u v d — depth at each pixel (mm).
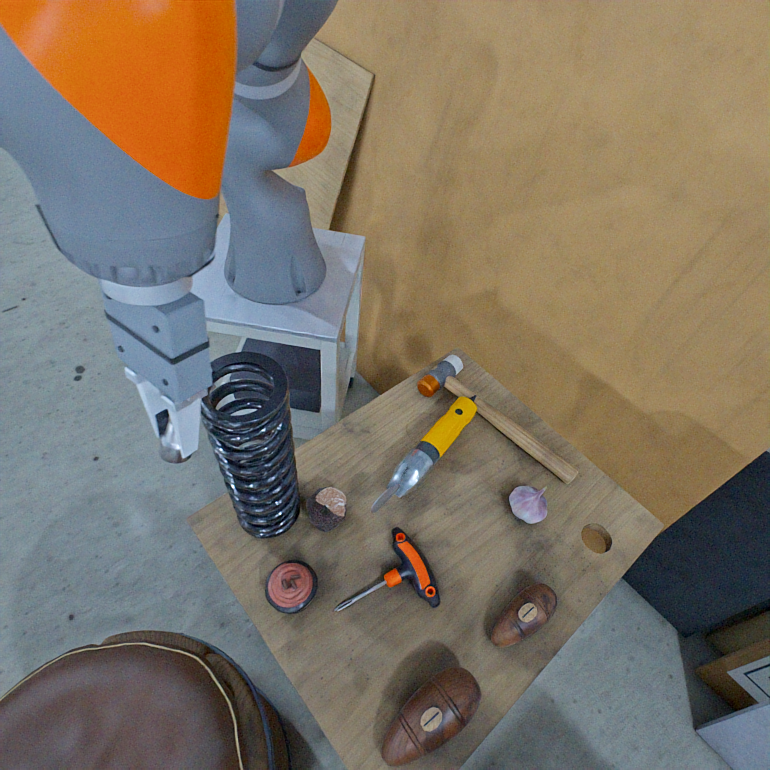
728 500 1171
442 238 1390
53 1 210
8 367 1738
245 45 397
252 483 581
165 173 275
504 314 1326
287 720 1209
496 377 1413
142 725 616
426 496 778
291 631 646
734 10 818
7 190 2322
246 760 635
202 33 240
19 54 219
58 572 1358
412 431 848
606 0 938
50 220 295
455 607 683
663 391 1096
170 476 1555
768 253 888
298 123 847
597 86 995
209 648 766
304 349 1504
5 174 2393
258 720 706
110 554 1399
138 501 1498
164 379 390
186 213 302
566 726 1259
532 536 756
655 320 1060
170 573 1384
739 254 919
